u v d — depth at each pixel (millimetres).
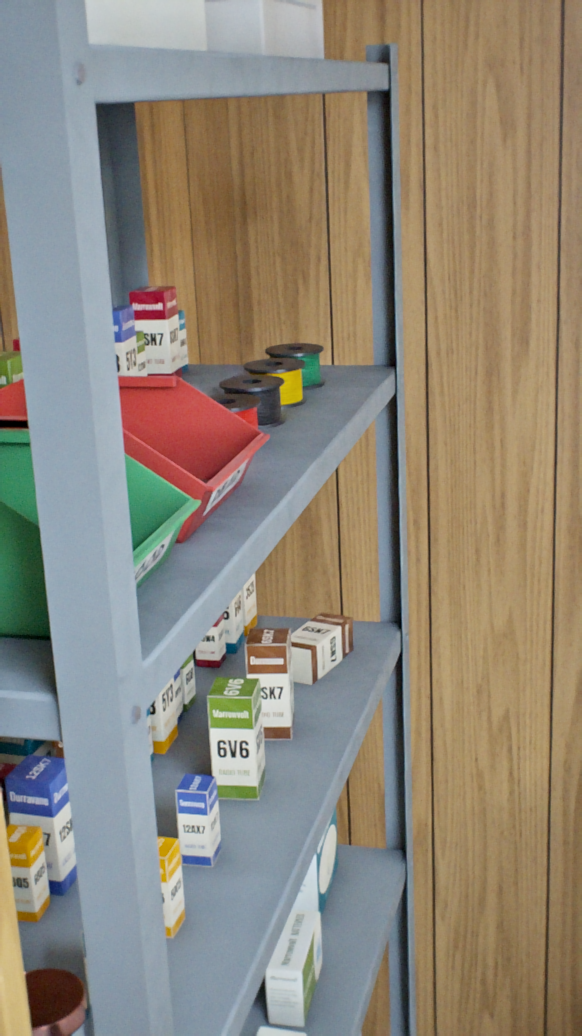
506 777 2238
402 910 1744
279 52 1216
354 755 1336
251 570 944
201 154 1895
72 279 626
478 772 2248
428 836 2311
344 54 1943
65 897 1085
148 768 737
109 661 685
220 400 1200
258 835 1163
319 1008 1422
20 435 902
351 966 1488
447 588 2160
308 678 1452
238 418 1058
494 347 2020
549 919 2302
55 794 1063
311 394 1388
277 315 2090
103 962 747
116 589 682
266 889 1083
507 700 2194
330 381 1447
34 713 712
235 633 1538
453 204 1970
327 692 1434
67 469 657
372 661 1507
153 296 1433
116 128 1517
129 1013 754
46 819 1066
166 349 1449
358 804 2326
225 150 2005
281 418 1278
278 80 971
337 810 2340
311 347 1428
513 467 2070
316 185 2012
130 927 735
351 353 2079
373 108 1439
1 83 605
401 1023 1800
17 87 604
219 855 1135
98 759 706
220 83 837
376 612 2204
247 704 1192
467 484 2097
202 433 1070
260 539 964
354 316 2059
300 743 1324
